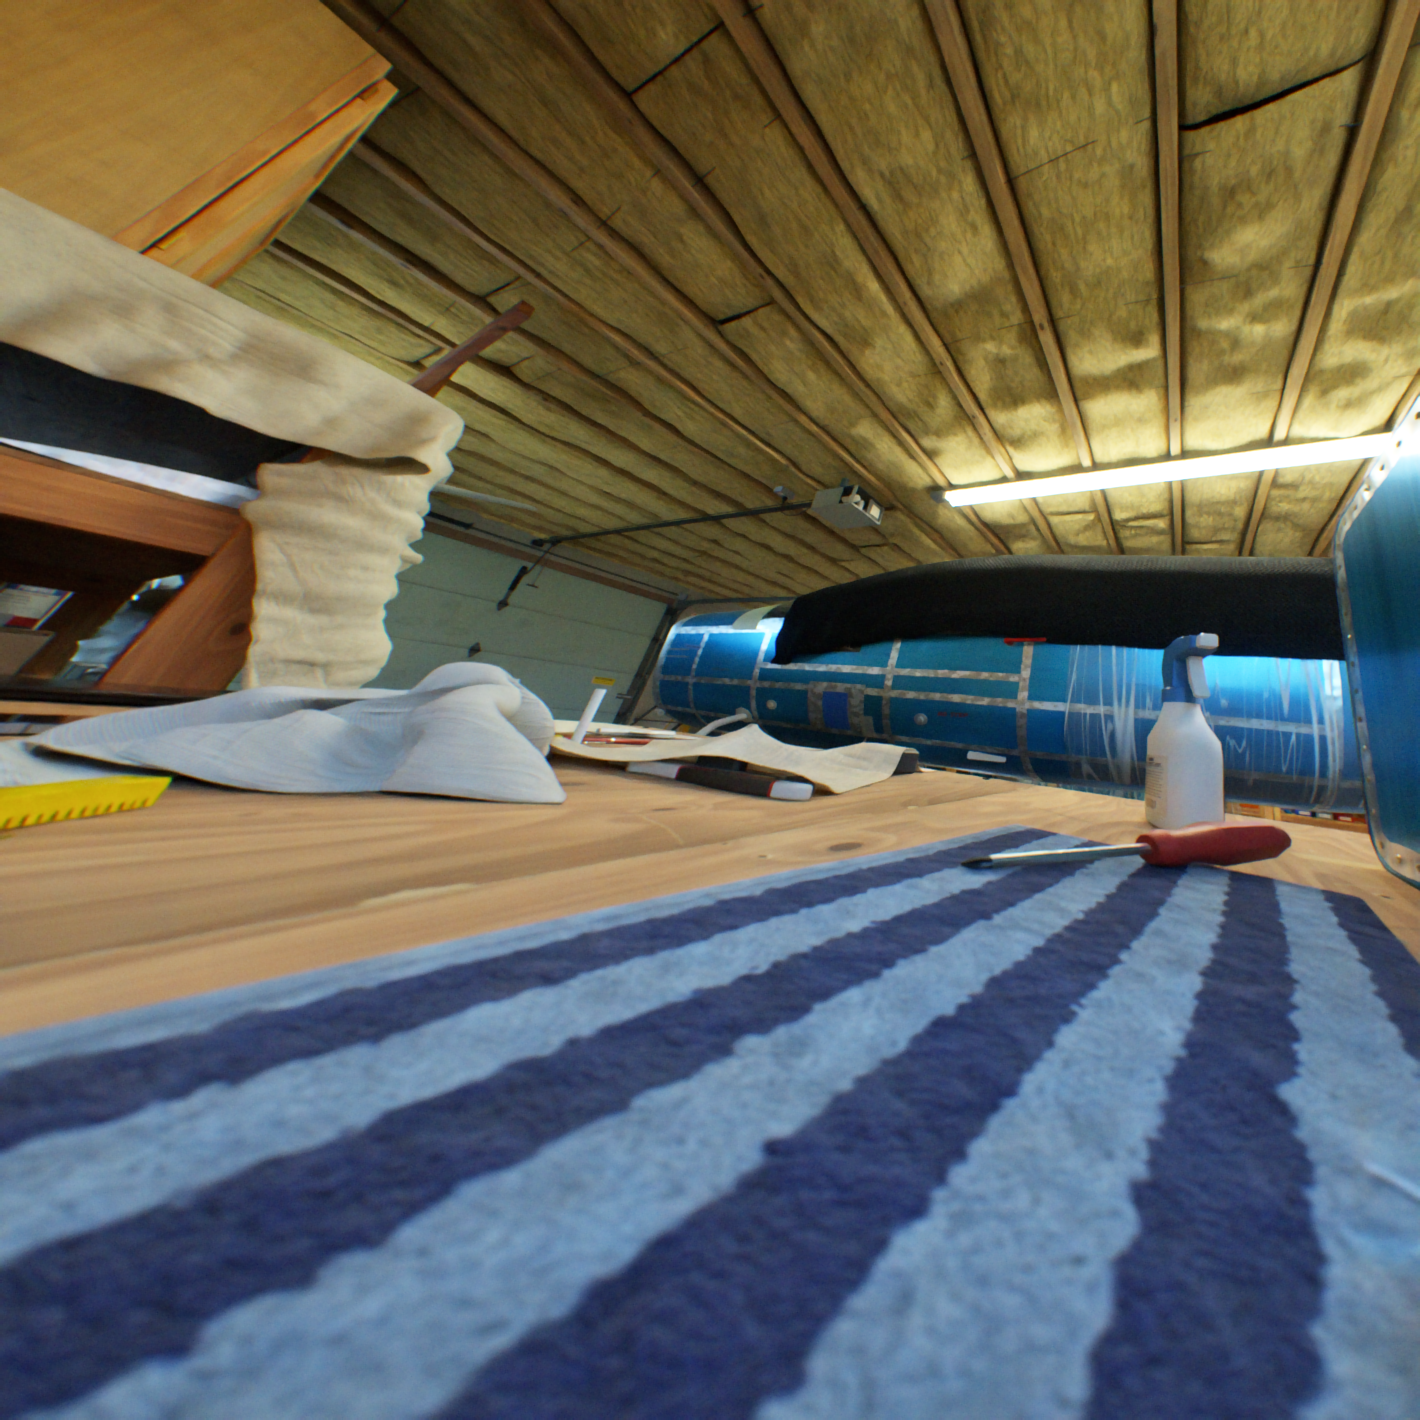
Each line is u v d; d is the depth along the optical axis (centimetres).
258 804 18.1
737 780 32.5
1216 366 166.7
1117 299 146.4
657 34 98.8
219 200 72.4
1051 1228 5.2
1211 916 16.3
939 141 112.0
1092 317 152.2
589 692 461.4
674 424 240.8
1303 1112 7.3
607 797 26.4
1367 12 87.5
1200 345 159.7
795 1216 5.0
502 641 402.2
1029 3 90.1
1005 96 103.8
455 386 228.6
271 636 66.8
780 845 20.5
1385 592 30.4
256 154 74.0
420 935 10.3
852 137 112.3
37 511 57.8
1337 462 209.3
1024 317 159.1
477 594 387.7
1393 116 99.5
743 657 167.2
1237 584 116.1
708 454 263.1
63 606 145.9
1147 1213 5.5
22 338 53.5
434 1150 5.3
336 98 80.9
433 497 364.2
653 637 516.3
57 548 113.2
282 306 186.5
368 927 10.3
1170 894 18.4
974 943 12.1
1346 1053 9.1
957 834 26.9
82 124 62.4
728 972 9.5
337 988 7.8
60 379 89.9
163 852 13.0
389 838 16.0
